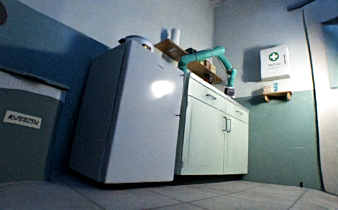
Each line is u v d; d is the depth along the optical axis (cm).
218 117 167.5
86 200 68.5
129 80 101.6
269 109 210.6
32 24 111.1
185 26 240.0
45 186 74.1
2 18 52.6
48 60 118.8
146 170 104.9
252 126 218.8
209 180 160.7
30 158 79.6
